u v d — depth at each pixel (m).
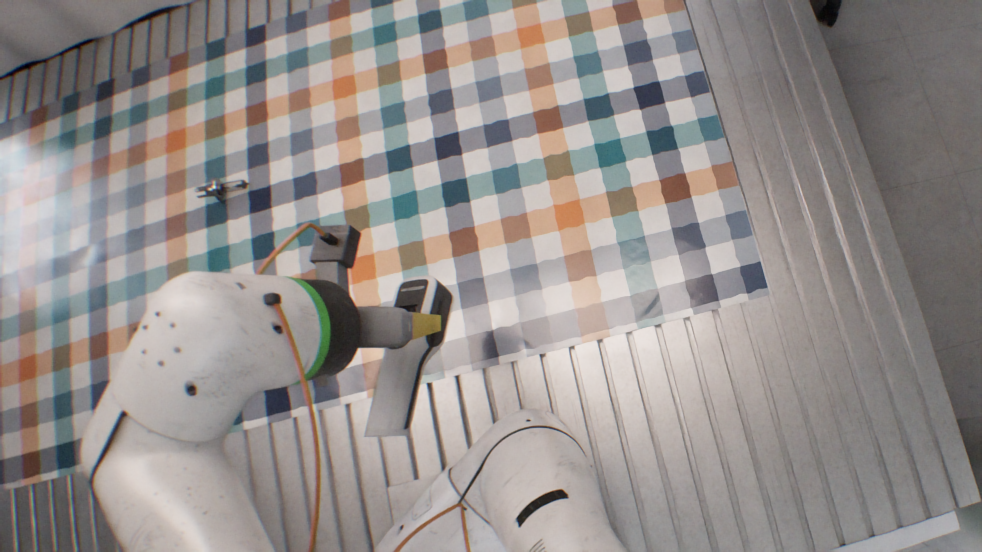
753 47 1.116
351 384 0.970
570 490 0.582
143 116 1.078
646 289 1.011
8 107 1.090
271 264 1.013
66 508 0.911
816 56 1.113
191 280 0.438
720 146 1.069
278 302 0.491
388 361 0.750
